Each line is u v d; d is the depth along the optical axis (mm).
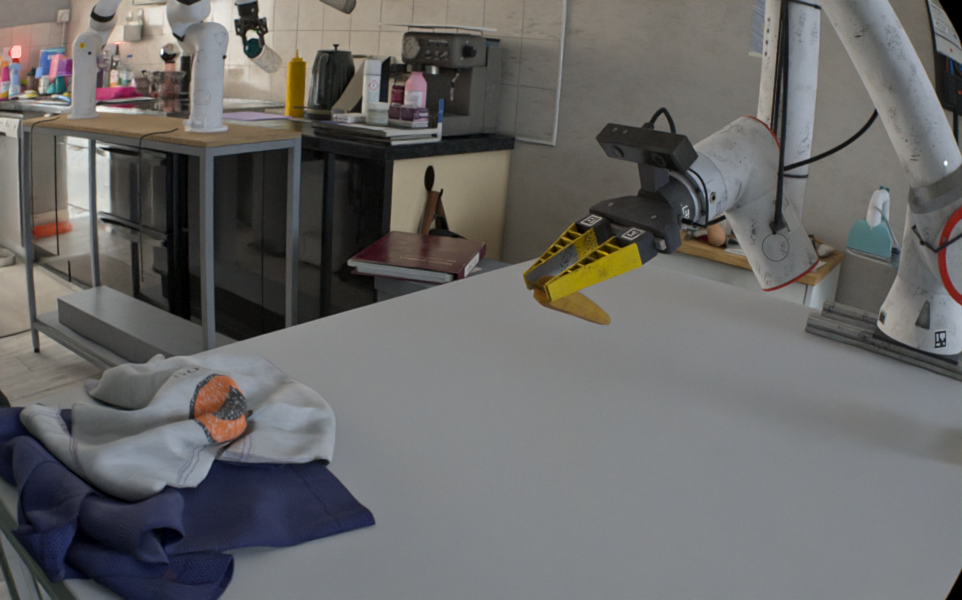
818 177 1925
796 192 897
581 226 824
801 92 857
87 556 412
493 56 2403
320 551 478
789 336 939
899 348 873
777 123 864
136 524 405
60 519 433
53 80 3926
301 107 2601
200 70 2078
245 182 2494
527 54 2414
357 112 2481
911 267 855
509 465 602
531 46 2399
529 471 594
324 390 709
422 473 582
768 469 608
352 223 2218
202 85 2091
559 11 2308
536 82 2417
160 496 446
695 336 917
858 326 1001
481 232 2522
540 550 495
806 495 566
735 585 458
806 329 960
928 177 696
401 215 2198
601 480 586
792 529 520
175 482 515
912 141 694
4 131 3838
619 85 2249
